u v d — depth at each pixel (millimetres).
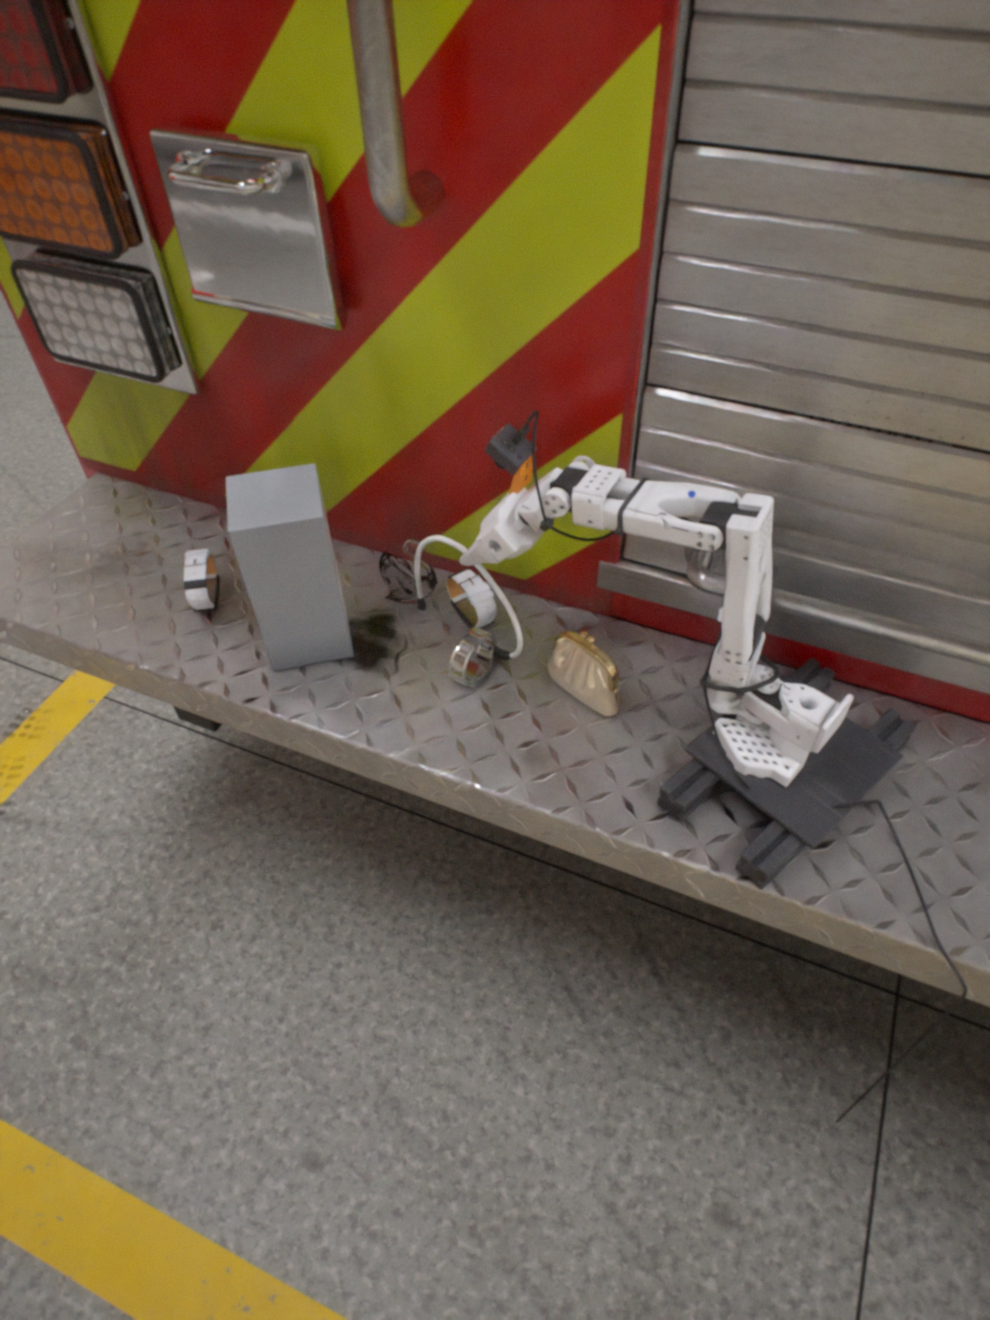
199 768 1549
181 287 918
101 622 1011
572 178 678
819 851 791
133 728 1614
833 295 684
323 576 870
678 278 724
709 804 827
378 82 610
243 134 765
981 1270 1031
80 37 747
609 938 1320
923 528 787
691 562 874
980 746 867
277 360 935
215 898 1377
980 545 775
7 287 1028
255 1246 1062
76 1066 1208
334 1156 1126
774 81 607
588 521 735
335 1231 1071
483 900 1366
